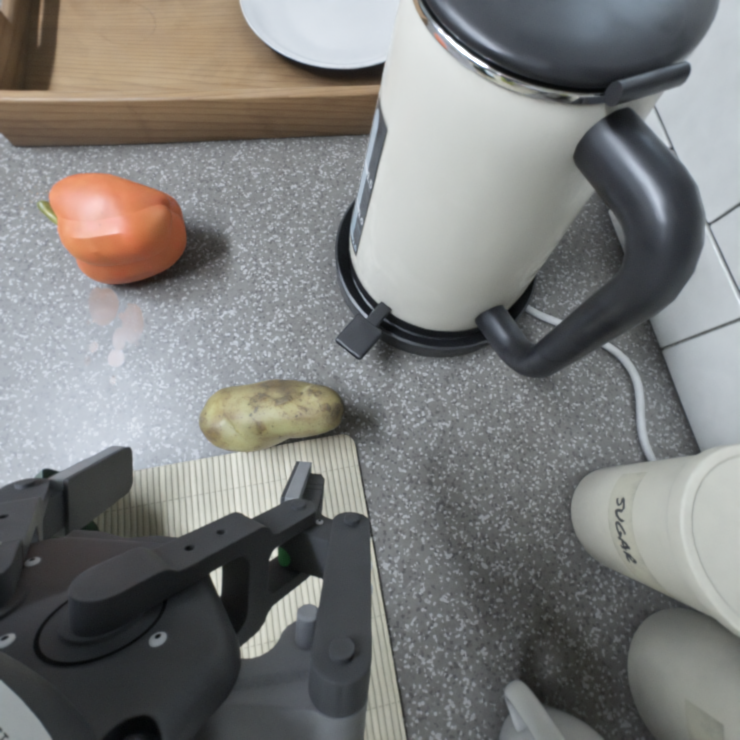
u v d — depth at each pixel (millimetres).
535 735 188
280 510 122
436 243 212
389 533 286
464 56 134
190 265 335
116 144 363
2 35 347
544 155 153
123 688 64
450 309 266
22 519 97
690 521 190
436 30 136
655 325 343
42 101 319
